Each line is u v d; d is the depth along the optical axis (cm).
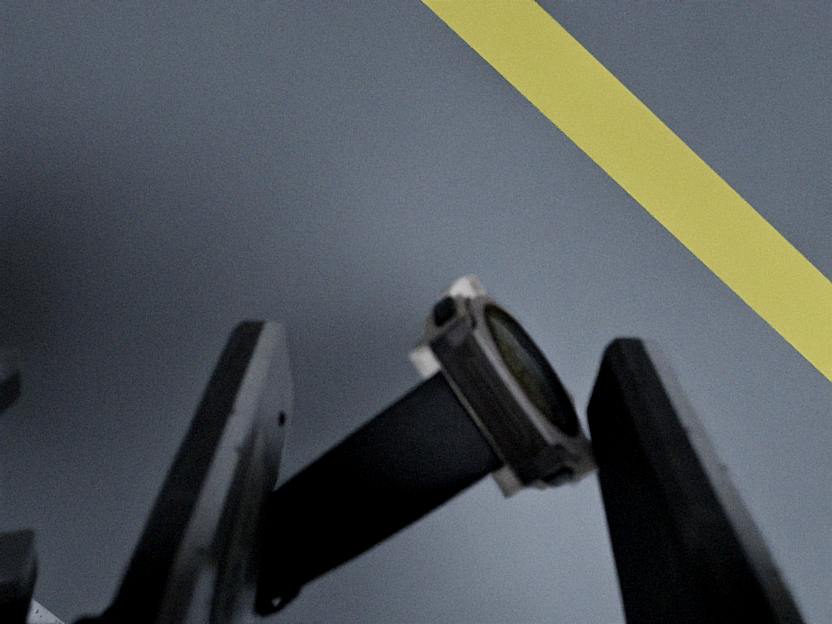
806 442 30.4
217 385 9.6
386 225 28.4
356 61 28.1
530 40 28.7
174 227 27.7
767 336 30.1
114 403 27.7
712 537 7.7
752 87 29.6
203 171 27.7
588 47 28.9
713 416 30.0
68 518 27.7
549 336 29.2
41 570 27.7
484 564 29.3
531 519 29.4
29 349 27.4
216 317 28.0
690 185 29.5
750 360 30.0
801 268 30.1
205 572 7.2
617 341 11.1
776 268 30.0
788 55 29.7
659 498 8.6
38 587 27.7
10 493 27.5
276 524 10.6
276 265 28.1
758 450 30.2
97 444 27.7
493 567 29.4
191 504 7.7
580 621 29.8
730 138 29.6
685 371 29.8
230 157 27.8
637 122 29.2
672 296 29.6
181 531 7.4
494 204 28.8
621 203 29.3
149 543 7.2
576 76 28.9
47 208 27.2
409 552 29.0
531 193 28.9
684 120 29.4
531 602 29.6
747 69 29.6
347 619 28.9
